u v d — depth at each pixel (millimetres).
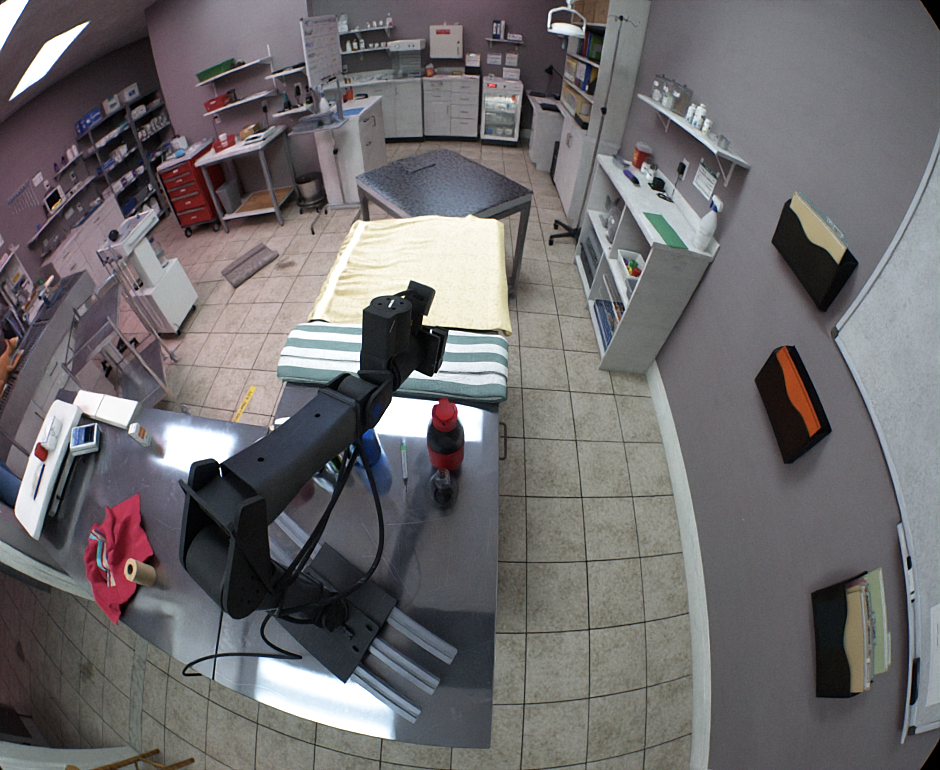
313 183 2944
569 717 1060
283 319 2297
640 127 1959
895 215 320
